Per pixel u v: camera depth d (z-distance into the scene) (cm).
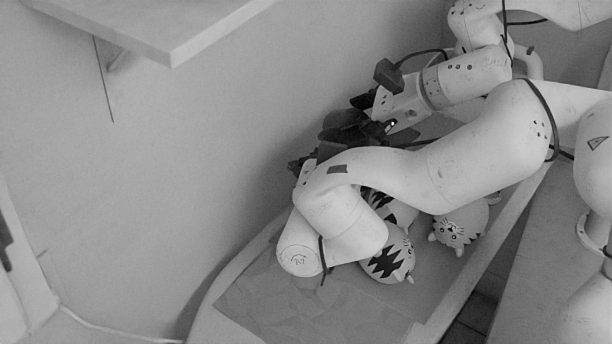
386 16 141.0
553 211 140.8
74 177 82.4
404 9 147.4
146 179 94.8
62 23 71.3
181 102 94.6
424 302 110.7
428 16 161.2
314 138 135.3
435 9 163.3
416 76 112.0
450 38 172.8
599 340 70.8
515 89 75.6
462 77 106.3
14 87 69.3
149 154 93.2
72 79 75.8
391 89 112.6
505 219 125.5
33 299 40.2
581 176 67.5
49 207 80.6
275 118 118.9
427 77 110.1
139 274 102.6
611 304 71.8
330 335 105.9
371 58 143.0
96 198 87.4
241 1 61.6
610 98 74.3
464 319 211.7
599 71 153.0
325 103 133.2
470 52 107.1
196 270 116.8
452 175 74.3
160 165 96.3
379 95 118.2
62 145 78.5
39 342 88.5
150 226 100.1
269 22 105.2
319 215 85.9
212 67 97.5
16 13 65.8
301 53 117.4
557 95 76.5
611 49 146.7
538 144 70.2
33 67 70.4
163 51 55.4
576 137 77.9
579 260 130.5
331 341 105.1
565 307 74.7
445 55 112.4
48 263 83.5
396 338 105.5
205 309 109.5
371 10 133.8
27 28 67.7
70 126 78.4
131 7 60.7
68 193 82.5
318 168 86.5
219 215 115.9
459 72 106.5
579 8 100.0
